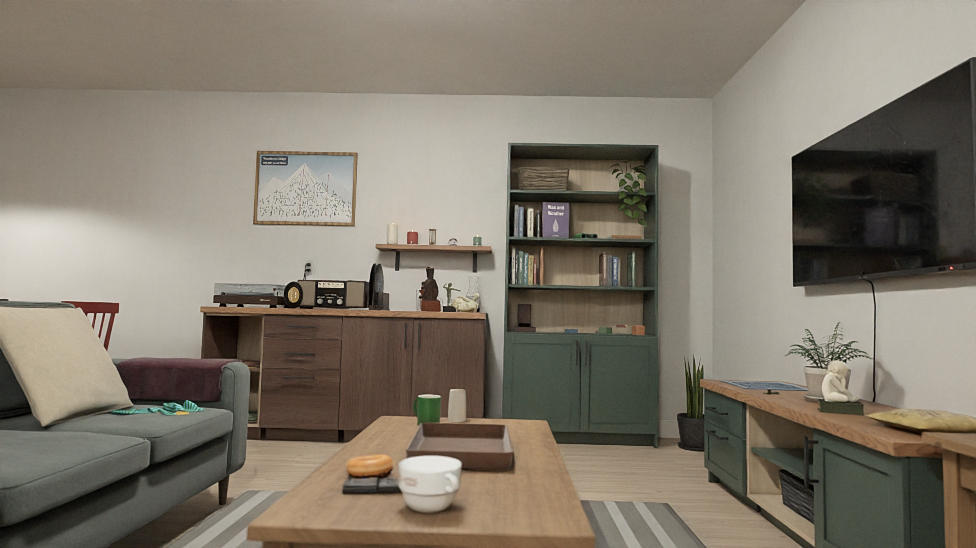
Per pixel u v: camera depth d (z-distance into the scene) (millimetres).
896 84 2223
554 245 4128
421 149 4251
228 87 4238
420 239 4207
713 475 2965
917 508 1508
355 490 1185
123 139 4304
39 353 1942
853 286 2469
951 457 1389
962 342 1877
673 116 4228
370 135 4266
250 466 3064
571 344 3768
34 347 1938
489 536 991
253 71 3943
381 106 4279
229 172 4270
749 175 3550
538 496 1198
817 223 2633
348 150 4262
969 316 1851
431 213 4218
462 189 4225
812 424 1916
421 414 1902
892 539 1547
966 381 1857
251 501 2490
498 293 4169
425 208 4221
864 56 2427
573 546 987
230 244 4234
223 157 4279
